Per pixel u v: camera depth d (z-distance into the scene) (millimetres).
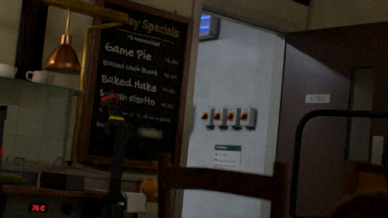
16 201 2865
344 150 4465
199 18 4420
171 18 4253
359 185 2179
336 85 4588
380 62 4362
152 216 4178
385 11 4637
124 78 4041
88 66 3892
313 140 4665
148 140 4148
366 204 1209
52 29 3757
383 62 4346
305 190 4656
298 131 3096
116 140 2705
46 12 3721
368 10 4742
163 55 4230
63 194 2722
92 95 3880
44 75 3523
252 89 5467
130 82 4069
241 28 5656
